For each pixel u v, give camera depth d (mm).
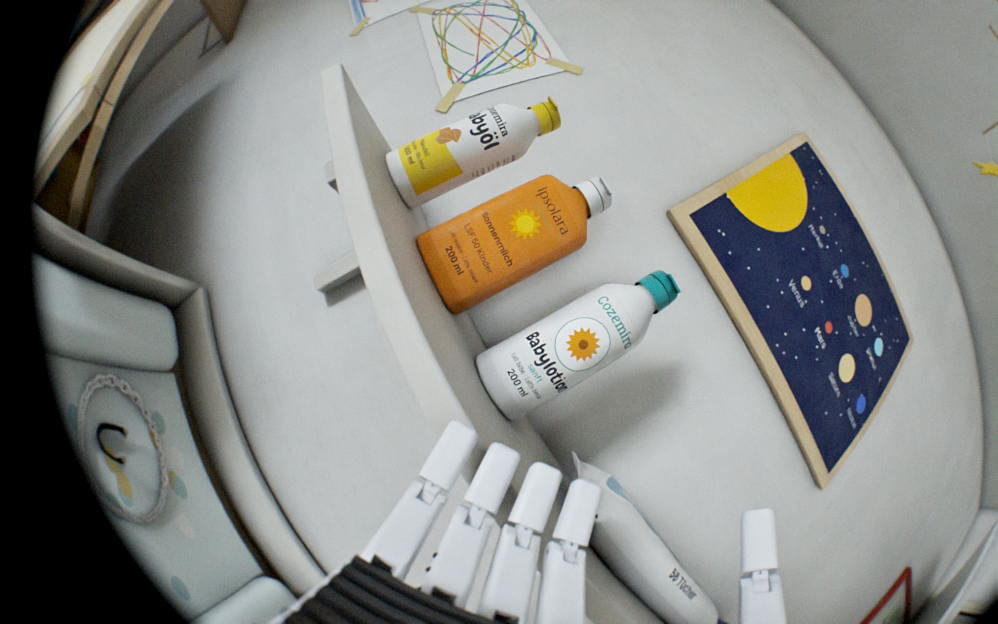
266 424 235
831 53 656
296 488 216
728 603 234
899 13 409
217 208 301
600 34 510
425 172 249
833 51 647
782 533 281
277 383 258
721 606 231
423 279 198
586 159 416
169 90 331
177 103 329
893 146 611
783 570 255
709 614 130
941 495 299
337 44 430
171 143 302
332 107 170
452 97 416
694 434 323
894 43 469
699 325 367
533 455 209
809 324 373
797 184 450
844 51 616
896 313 411
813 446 316
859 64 596
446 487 92
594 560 140
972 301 468
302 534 191
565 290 357
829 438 322
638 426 319
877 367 369
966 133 384
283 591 101
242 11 447
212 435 184
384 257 147
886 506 296
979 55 260
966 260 476
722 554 267
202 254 274
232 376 240
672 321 364
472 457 124
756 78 549
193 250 270
